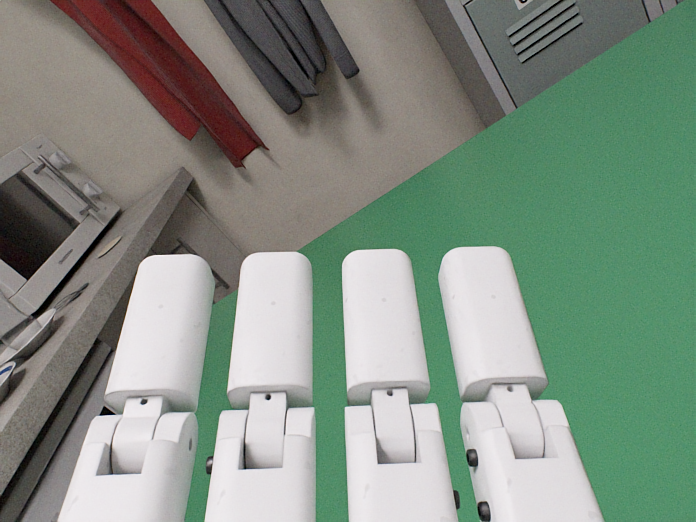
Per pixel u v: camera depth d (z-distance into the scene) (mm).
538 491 70
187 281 94
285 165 1370
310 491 72
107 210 1312
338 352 476
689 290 305
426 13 1092
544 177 482
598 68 573
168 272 95
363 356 85
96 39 1100
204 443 501
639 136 441
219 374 587
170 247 1166
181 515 76
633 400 278
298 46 1104
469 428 82
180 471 76
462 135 1342
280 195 1415
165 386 81
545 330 349
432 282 467
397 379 82
